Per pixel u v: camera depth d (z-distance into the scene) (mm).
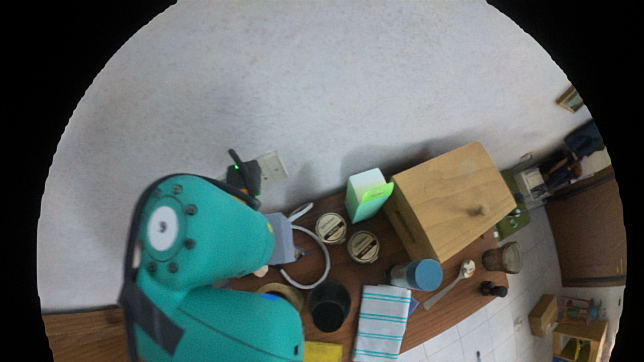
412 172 369
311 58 137
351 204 416
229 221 117
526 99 233
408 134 343
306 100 194
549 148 739
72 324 252
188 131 159
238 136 207
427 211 362
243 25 78
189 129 157
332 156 344
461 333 1298
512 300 1310
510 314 1301
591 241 794
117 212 188
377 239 469
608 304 514
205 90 124
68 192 82
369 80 186
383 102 234
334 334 478
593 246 773
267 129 218
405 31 115
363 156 383
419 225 368
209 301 113
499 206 364
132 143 121
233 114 171
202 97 130
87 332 323
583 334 800
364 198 328
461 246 357
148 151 146
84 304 331
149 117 111
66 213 97
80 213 125
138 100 86
